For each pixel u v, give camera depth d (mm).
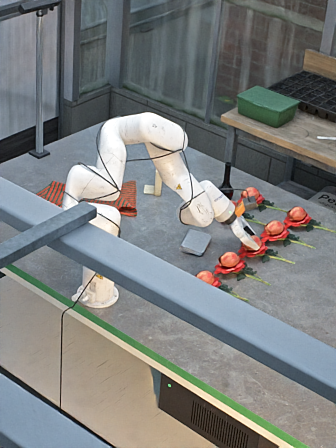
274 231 3166
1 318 3543
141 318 2776
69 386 3250
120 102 4924
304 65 4076
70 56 4598
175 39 6842
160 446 3039
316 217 3354
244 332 1269
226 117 3679
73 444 1069
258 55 5728
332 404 2518
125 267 1379
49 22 4497
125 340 2720
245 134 3693
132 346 2709
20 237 1390
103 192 2697
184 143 2803
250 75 5823
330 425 2448
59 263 2987
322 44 4024
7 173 3459
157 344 2678
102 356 3399
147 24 6979
